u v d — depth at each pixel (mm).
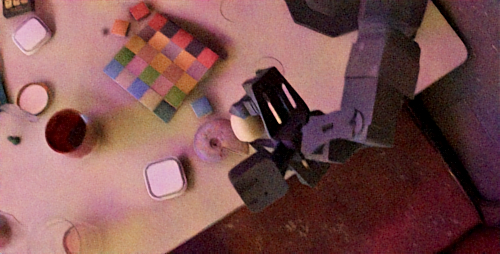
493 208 987
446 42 820
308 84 791
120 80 765
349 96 387
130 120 767
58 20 812
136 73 769
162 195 726
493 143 922
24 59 791
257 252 1004
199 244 1005
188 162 751
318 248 1009
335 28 809
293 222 1023
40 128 759
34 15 814
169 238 719
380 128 375
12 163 743
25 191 731
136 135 761
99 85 782
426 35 822
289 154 425
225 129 743
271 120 452
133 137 760
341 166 1058
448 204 1040
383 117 372
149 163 739
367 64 377
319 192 1041
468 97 924
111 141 757
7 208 723
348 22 813
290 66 798
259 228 1017
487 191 1043
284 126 457
